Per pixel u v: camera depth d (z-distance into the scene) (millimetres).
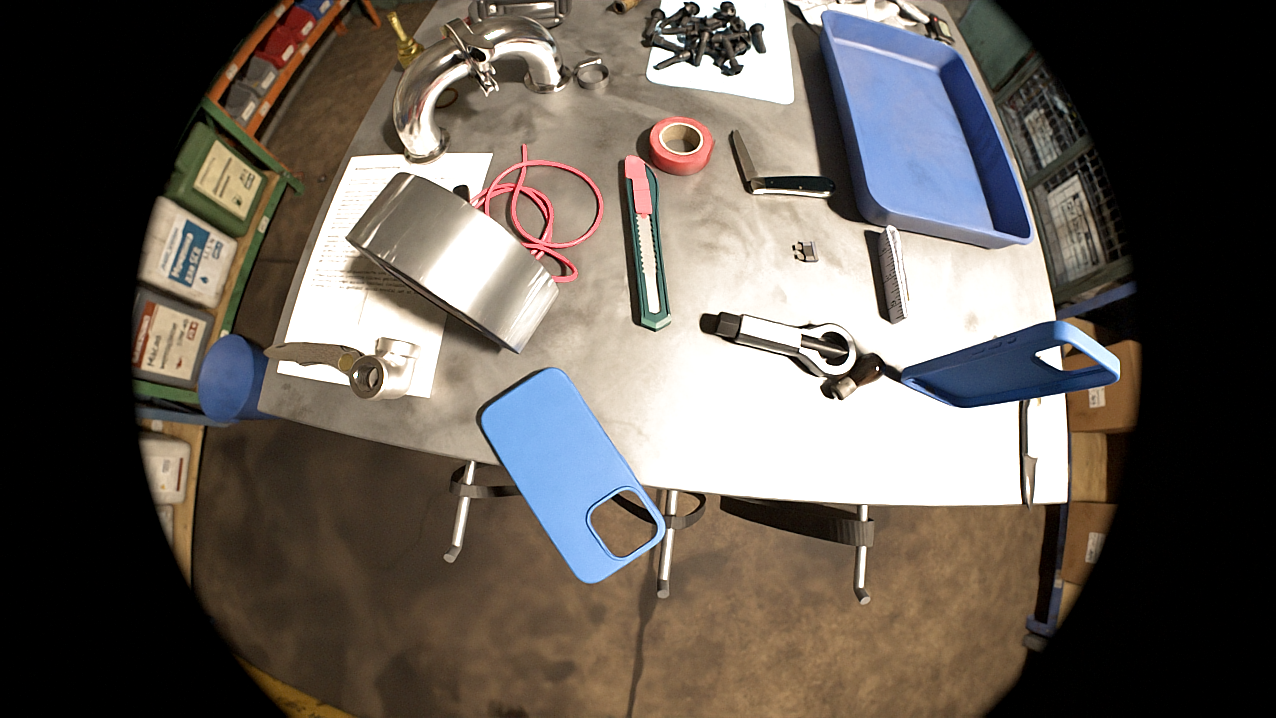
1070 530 892
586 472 262
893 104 361
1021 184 349
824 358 295
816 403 287
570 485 260
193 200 860
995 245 310
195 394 941
